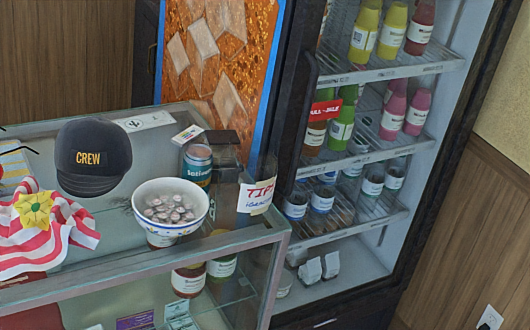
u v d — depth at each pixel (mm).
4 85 2470
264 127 1430
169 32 1819
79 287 1136
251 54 1420
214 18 1549
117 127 1379
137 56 2605
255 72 1419
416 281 2199
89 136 1322
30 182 1224
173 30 1790
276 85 1354
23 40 2404
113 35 2595
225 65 1543
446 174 1844
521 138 1707
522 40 1645
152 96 2543
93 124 1334
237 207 1300
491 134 1796
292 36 1265
